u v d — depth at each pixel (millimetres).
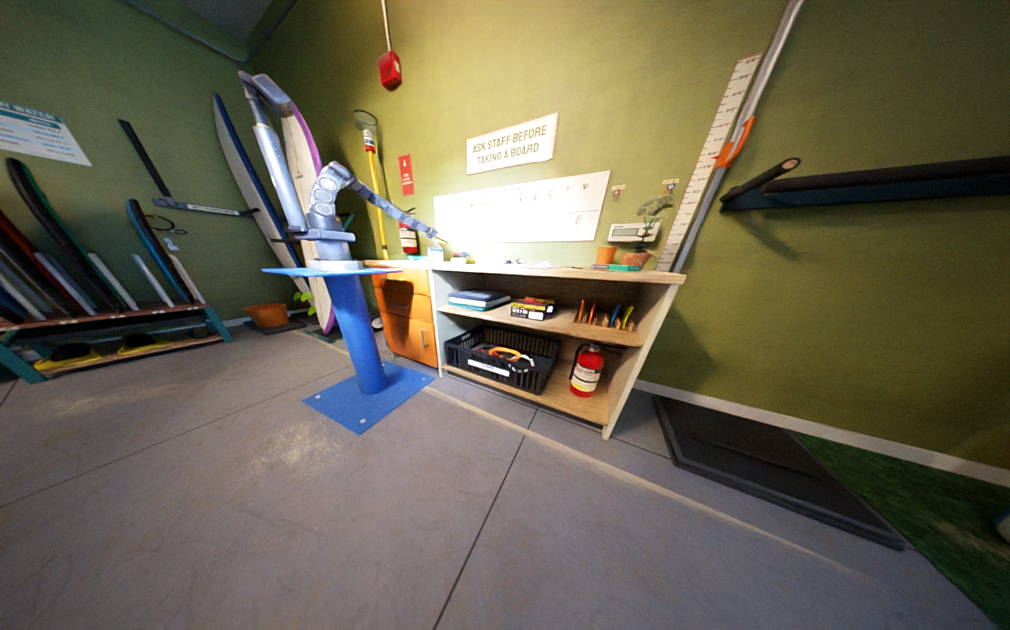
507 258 1132
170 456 697
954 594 447
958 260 579
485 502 591
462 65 977
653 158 790
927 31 493
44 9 1093
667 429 828
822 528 554
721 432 812
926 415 708
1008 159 434
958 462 704
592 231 965
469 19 900
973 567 488
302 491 606
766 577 464
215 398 978
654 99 735
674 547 509
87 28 1183
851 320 709
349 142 1494
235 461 687
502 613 407
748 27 599
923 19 490
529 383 1011
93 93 1235
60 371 1155
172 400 957
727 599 432
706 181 740
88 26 1184
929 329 643
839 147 601
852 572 475
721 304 854
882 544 520
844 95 569
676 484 655
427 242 1495
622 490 633
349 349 899
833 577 467
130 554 471
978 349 616
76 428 794
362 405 946
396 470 673
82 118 1226
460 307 1020
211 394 1005
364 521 541
